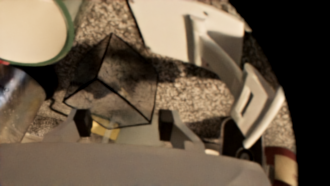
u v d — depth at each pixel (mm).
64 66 206
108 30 105
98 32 114
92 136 418
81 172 71
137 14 62
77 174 72
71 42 60
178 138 71
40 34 93
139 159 61
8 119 229
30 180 82
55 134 108
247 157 61
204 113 123
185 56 67
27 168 88
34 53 93
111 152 69
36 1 86
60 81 257
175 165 51
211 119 120
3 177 93
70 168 75
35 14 91
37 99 249
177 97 139
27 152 96
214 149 147
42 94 254
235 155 79
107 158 69
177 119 70
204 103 109
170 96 147
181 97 134
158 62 110
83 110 112
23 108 236
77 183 69
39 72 226
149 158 58
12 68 201
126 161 63
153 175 54
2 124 227
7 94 212
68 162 78
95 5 78
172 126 73
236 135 76
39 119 516
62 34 81
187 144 58
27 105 239
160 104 177
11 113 227
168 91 142
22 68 205
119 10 72
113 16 83
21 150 100
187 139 61
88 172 69
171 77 117
